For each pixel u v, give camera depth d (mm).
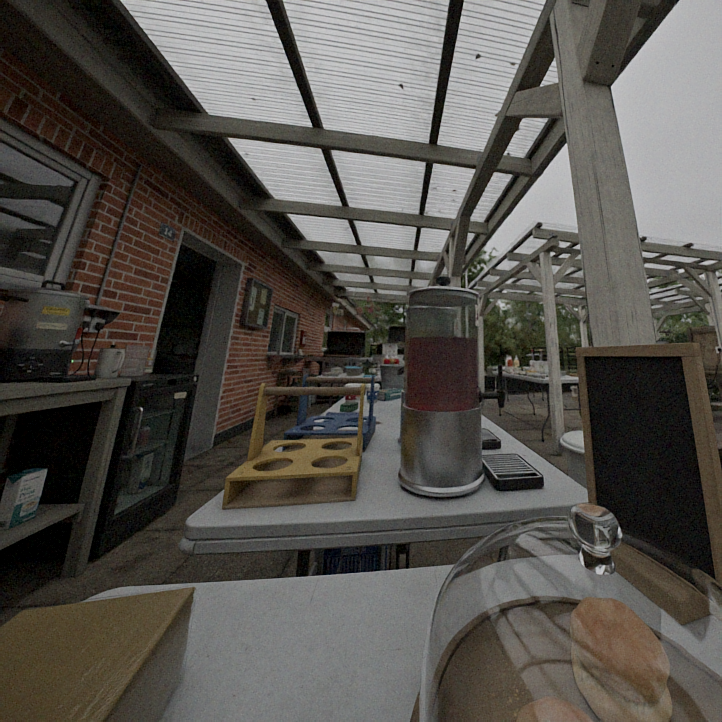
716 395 6380
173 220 2258
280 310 4656
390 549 1432
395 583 327
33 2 1020
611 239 617
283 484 561
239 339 3322
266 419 4086
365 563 1236
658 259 3581
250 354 3588
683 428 322
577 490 566
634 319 579
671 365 342
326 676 225
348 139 1723
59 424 1338
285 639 255
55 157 1465
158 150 1799
